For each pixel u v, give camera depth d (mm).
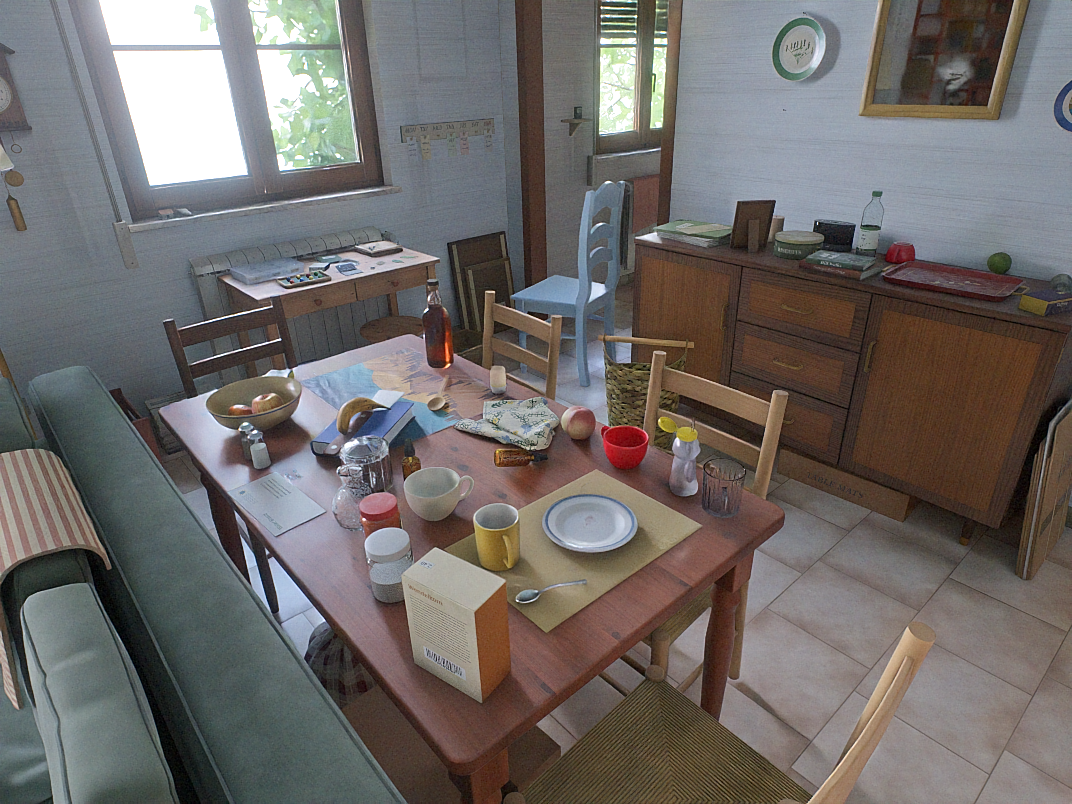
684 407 3337
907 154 2434
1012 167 2212
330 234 3468
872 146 2514
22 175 2612
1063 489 2213
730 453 1621
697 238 2766
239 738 839
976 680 1833
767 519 1283
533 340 4216
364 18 3366
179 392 3183
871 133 2502
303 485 1433
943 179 2373
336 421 1604
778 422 1489
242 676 924
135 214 2982
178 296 3125
